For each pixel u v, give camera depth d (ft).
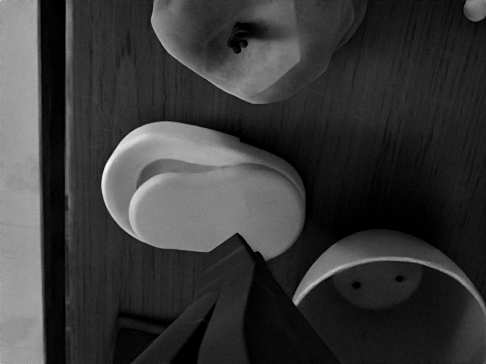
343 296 1.331
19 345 1.569
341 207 1.268
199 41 0.797
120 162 1.197
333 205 1.267
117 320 1.394
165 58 1.177
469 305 1.157
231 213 1.160
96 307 1.415
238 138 1.221
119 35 1.167
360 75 1.159
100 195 1.302
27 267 1.474
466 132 1.185
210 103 1.204
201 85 1.192
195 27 0.784
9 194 1.401
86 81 1.207
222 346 0.293
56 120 1.439
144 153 1.191
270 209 1.168
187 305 1.392
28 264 1.470
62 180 1.542
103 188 1.220
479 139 1.188
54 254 1.559
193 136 1.180
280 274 1.341
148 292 1.387
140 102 1.215
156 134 1.171
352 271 1.308
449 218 1.257
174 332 0.414
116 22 1.157
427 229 1.271
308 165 1.238
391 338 1.297
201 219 1.157
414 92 1.163
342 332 1.298
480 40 1.116
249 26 0.783
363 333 1.309
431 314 1.269
